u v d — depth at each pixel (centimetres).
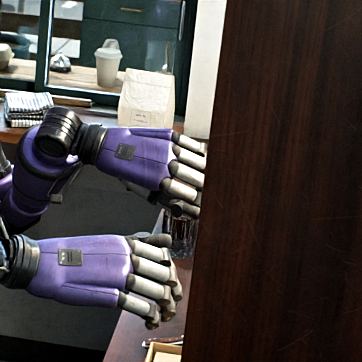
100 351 369.6
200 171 223.0
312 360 164.5
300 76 155.8
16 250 171.8
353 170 157.8
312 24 154.1
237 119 158.0
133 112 322.4
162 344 194.6
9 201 251.4
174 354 194.9
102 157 222.7
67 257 175.8
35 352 372.7
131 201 350.7
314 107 156.5
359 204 158.8
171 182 218.1
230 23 155.2
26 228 264.2
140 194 221.6
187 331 165.5
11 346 373.1
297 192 159.3
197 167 221.5
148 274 180.3
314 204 159.5
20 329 371.0
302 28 154.3
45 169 229.4
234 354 165.5
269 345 164.7
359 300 161.8
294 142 157.9
